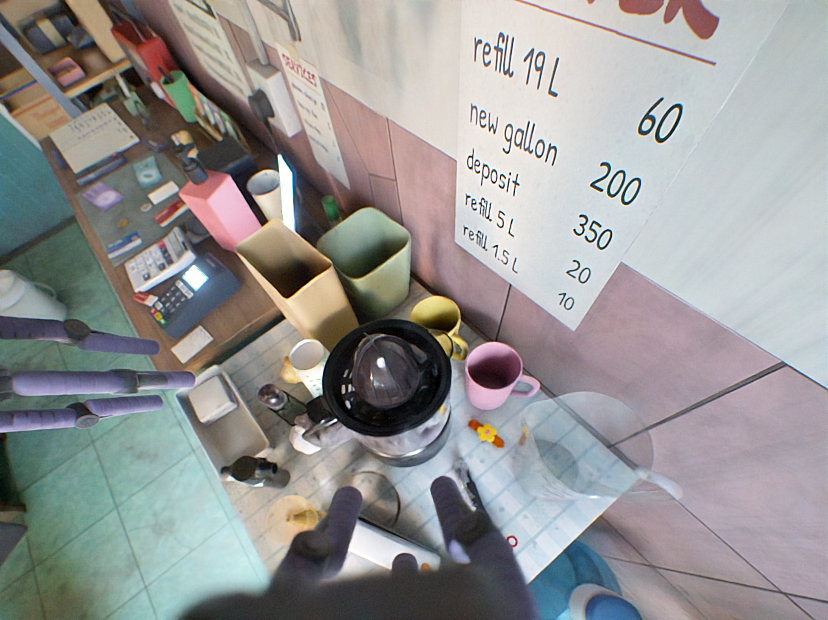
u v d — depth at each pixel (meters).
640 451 0.413
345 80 0.406
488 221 0.358
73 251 2.010
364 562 0.432
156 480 1.357
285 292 0.550
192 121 0.910
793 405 0.236
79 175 0.854
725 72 0.159
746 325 0.226
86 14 0.944
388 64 0.333
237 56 0.622
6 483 1.448
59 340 0.205
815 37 0.137
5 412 0.184
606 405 0.408
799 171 0.163
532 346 0.455
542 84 0.227
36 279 1.956
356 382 0.312
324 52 0.404
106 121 0.963
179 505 1.303
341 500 0.132
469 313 0.542
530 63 0.225
